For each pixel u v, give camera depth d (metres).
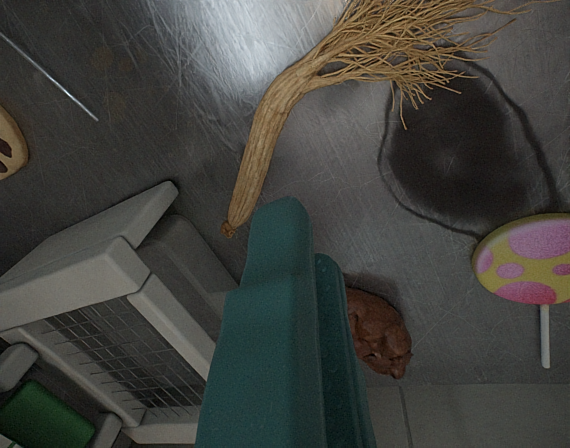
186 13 0.177
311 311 0.069
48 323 0.238
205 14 0.175
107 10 0.185
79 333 0.288
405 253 0.230
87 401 0.283
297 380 0.053
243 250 0.265
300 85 0.168
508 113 0.169
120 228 0.191
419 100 0.174
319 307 0.098
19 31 0.205
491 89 0.165
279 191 0.226
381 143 0.192
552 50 0.153
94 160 0.248
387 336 0.238
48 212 0.293
